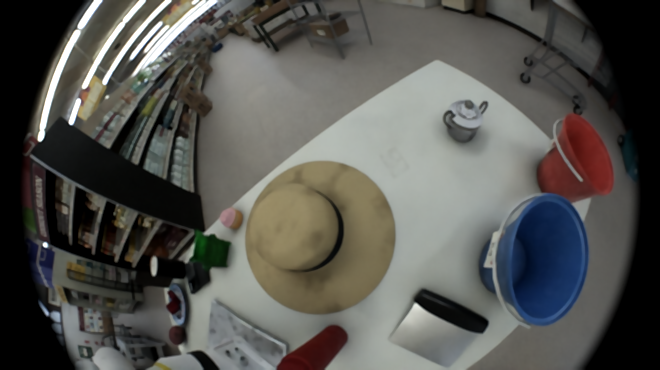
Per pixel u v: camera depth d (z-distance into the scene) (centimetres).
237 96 255.9
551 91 79.6
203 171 205.7
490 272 19.9
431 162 37.2
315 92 179.5
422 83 46.2
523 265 21.4
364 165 42.8
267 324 35.8
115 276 137.5
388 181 39.3
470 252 27.8
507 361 42.3
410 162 39.0
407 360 23.7
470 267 26.8
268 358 30.7
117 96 134.2
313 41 248.4
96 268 113.1
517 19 102.1
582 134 12.2
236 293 41.8
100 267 119.7
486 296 23.2
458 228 30.4
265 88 226.9
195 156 231.5
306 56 227.9
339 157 46.1
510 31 122.4
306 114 169.4
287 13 490.8
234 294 41.9
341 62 189.3
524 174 27.2
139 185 106.3
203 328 40.9
